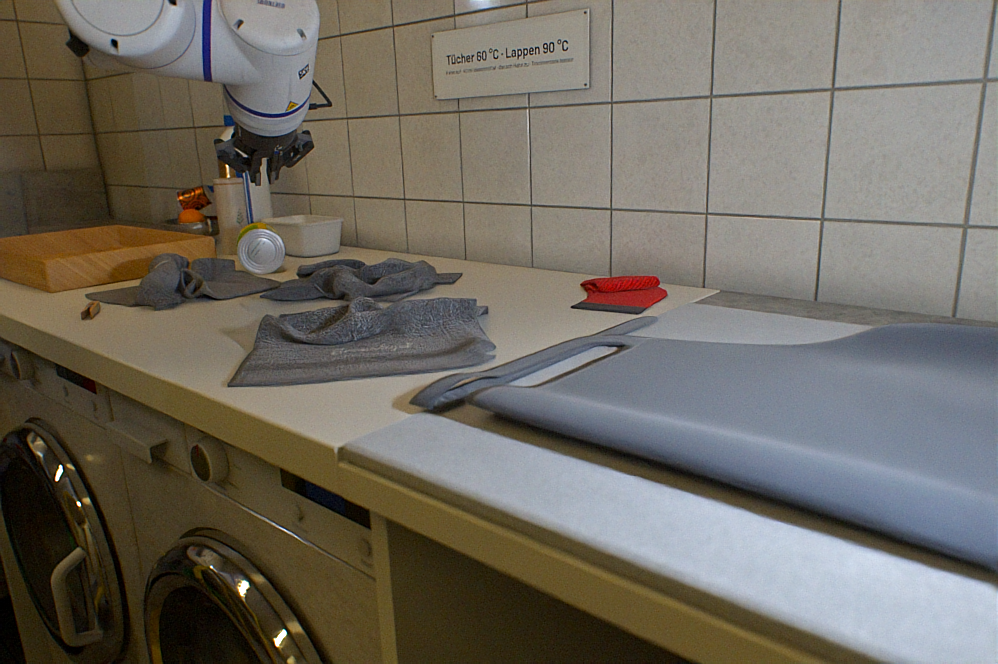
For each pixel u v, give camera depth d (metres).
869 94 0.831
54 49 2.086
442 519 0.471
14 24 2.006
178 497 0.945
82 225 2.081
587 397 0.584
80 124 2.164
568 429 0.492
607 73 1.040
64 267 1.140
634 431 0.472
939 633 0.315
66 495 1.149
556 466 0.483
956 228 0.805
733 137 0.943
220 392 0.660
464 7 1.181
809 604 0.337
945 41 0.774
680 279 1.037
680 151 0.995
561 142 1.117
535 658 0.781
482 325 0.857
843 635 0.317
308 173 1.549
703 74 0.950
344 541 0.696
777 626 0.332
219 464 0.811
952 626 0.319
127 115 2.032
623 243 1.084
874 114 0.832
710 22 0.930
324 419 0.589
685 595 0.362
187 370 0.727
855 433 0.496
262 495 0.784
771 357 0.671
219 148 0.962
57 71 2.099
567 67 1.074
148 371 0.730
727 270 0.988
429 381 0.670
